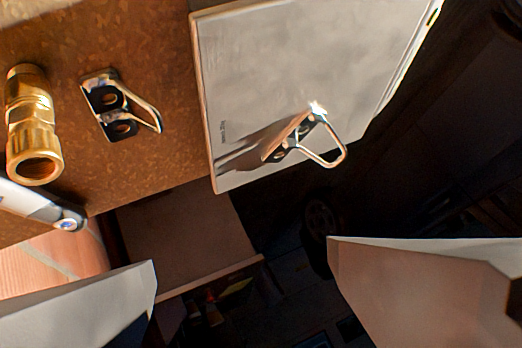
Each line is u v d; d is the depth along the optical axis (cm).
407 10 28.1
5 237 37.0
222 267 159.6
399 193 248.0
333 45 28.2
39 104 20.1
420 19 30.0
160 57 26.9
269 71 27.6
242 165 39.2
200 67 23.9
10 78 20.2
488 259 5.1
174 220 167.8
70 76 24.2
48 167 20.4
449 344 6.1
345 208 304.9
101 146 32.5
